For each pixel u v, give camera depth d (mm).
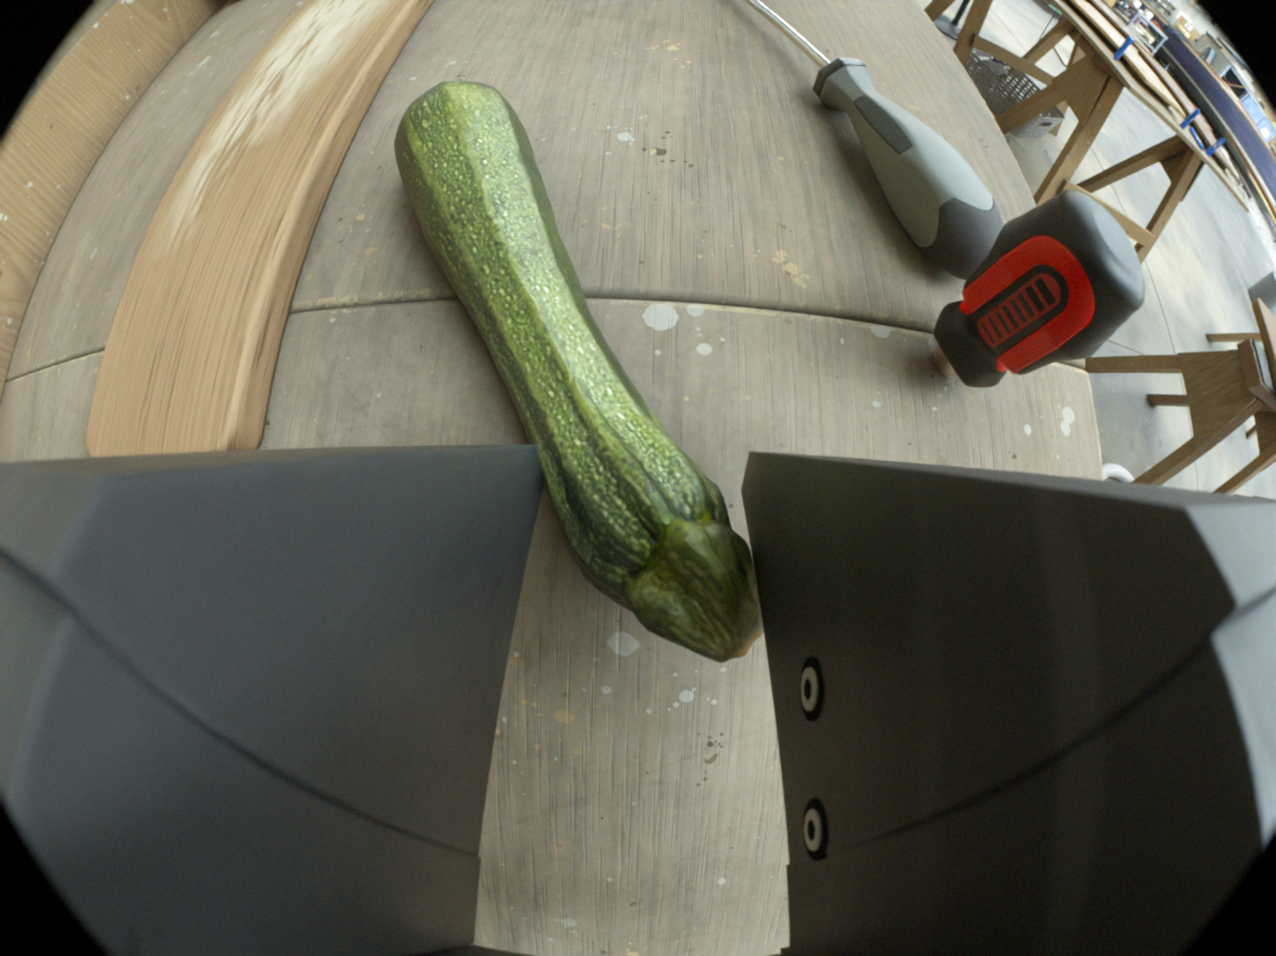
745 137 147
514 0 166
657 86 151
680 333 132
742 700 116
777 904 105
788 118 151
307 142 125
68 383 124
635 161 143
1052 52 1587
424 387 128
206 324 111
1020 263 78
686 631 84
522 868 105
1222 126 1521
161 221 120
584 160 143
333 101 129
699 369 131
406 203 139
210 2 181
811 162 146
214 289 113
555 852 107
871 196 145
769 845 109
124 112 162
